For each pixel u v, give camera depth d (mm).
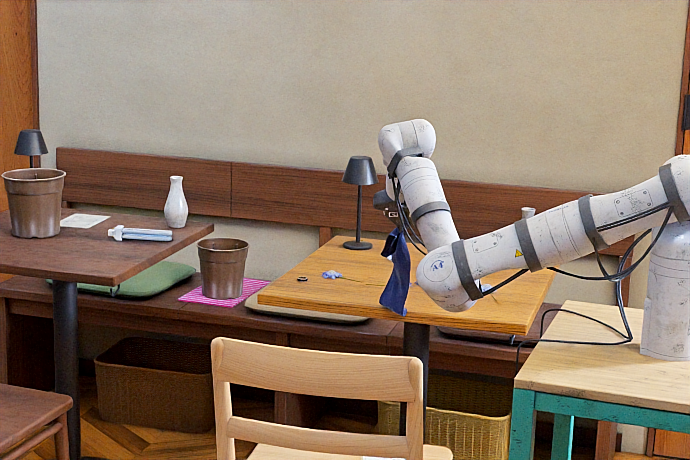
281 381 2113
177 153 3883
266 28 3706
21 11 4076
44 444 3582
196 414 3676
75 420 3219
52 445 3577
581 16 3426
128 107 3899
